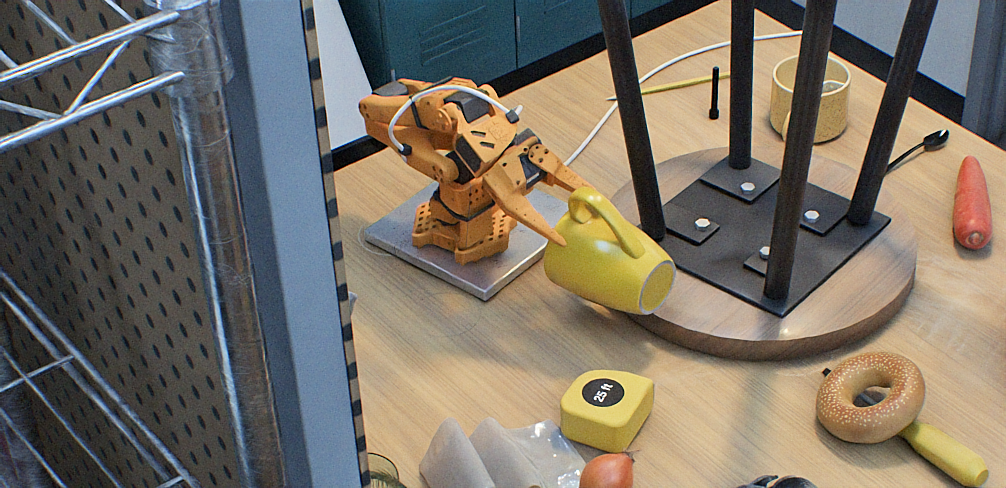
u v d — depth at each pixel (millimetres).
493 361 1796
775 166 1971
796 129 1597
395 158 2063
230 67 775
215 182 802
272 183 834
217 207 811
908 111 2109
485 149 1736
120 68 1013
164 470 1127
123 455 1364
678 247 1857
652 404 1728
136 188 1078
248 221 870
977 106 3551
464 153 1749
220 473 1184
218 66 765
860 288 1810
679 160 1984
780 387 1757
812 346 1775
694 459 1685
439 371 1787
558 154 2061
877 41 3711
